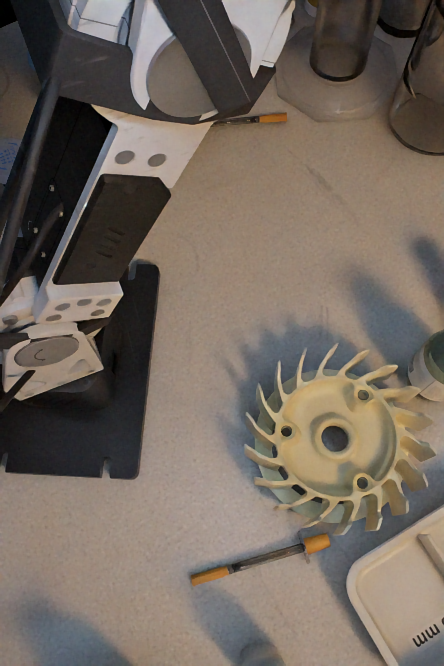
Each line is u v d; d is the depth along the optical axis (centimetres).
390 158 52.6
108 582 40.5
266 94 55.5
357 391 40.8
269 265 49.0
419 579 39.8
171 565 40.8
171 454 43.5
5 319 29.7
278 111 54.7
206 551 41.0
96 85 17.7
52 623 39.6
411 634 38.7
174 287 48.4
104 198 23.5
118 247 27.3
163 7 15.5
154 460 43.4
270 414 40.2
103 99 18.2
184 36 16.5
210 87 18.7
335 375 41.3
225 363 46.0
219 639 39.1
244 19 17.2
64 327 31.6
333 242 49.6
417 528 38.5
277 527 41.5
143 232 26.9
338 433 43.8
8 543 41.5
